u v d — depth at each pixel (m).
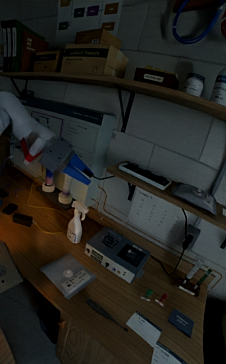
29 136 0.420
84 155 0.850
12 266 0.525
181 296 0.684
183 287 0.713
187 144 0.684
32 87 1.091
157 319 0.571
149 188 0.627
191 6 0.505
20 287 1.321
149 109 0.729
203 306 0.645
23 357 0.920
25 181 1.261
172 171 0.751
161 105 0.695
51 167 0.435
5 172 1.302
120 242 0.832
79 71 0.643
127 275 0.704
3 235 0.764
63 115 0.857
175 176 0.749
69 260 0.742
